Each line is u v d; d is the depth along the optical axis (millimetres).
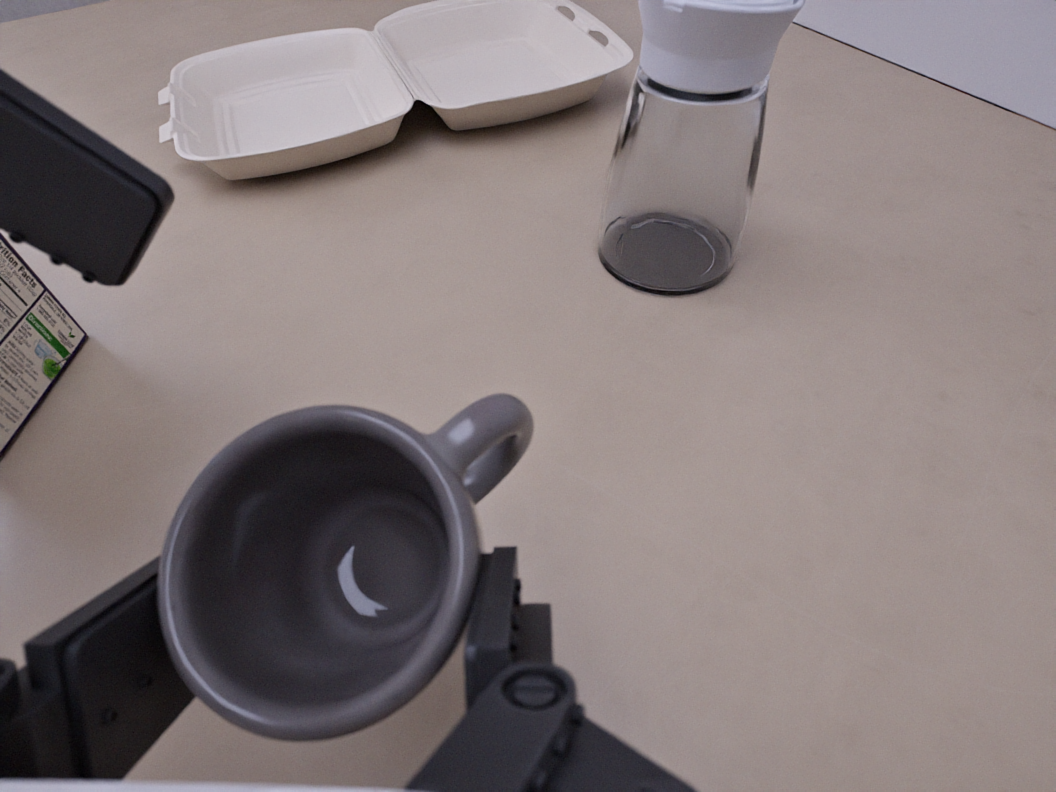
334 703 104
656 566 219
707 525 229
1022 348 278
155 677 111
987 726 183
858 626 203
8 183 114
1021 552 217
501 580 107
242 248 355
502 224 359
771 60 238
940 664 194
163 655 113
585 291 317
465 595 105
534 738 71
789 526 227
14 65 549
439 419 267
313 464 133
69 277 344
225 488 119
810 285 312
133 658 105
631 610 210
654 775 71
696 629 205
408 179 395
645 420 262
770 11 210
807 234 340
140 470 257
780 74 469
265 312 318
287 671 118
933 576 213
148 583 113
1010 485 234
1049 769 175
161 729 112
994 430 250
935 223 341
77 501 248
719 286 315
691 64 231
